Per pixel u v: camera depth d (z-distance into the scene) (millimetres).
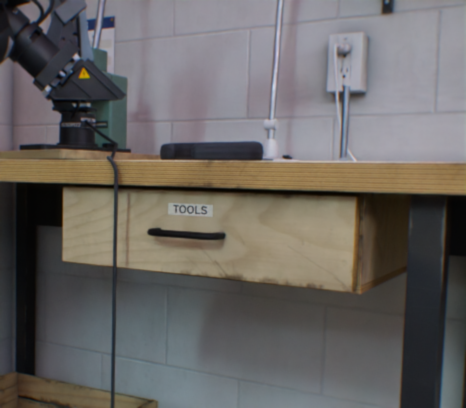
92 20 1756
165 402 1709
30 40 903
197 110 1611
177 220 931
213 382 1632
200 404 1655
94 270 1804
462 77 1302
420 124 1348
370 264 857
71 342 1861
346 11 1412
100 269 1793
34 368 1921
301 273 841
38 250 1905
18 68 1904
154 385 1723
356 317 1439
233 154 942
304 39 1463
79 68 929
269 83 1511
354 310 1440
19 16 904
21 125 1911
